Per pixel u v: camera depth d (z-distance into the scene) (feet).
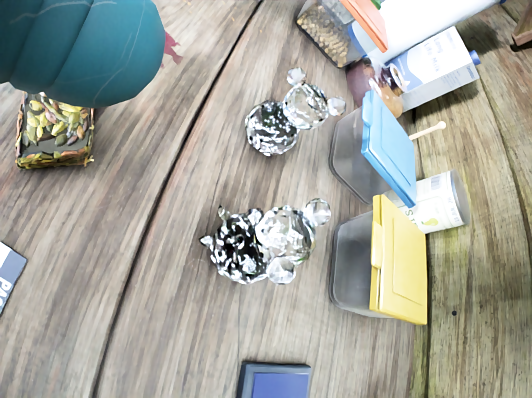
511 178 1.298
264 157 0.860
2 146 0.401
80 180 0.500
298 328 0.784
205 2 0.857
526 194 1.175
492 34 1.700
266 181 0.841
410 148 1.170
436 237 1.517
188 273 0.613
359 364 0.931
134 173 0.582
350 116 1.324
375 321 1.056
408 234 0.909
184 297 0.592
